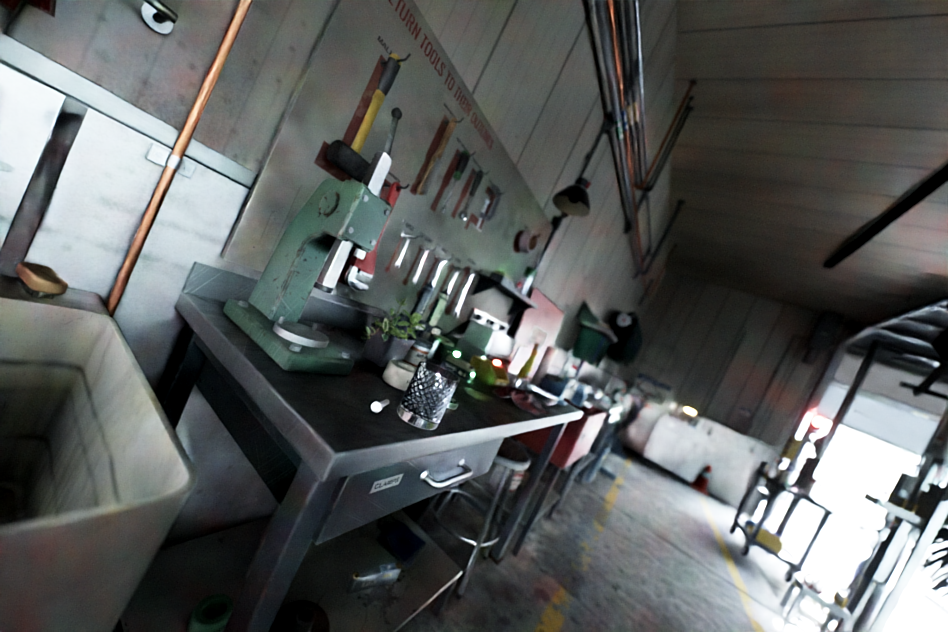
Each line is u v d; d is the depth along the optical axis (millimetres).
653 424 6274
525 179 1587
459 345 1509
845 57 2046
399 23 826
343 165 784
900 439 4731
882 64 1995
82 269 597
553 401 1361
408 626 1170
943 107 2061
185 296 698
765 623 2293
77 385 532
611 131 2130
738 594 2534
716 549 3252
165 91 590
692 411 5927
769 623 2317
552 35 1333
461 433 651
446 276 1361
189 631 722
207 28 599
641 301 5719
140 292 672
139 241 617
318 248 693
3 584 227
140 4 531
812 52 2099
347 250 653
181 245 693
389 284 1139
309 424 433
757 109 2628
